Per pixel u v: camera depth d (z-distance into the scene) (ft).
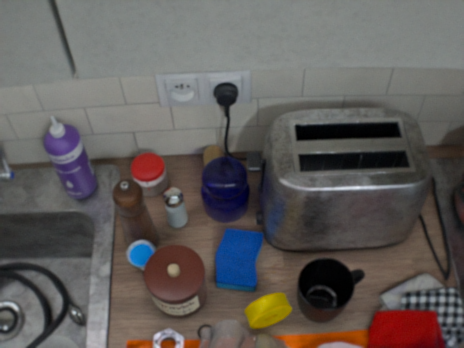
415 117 3.197
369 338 2.725
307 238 2.887
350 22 1.235
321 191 2.546
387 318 2.734
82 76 1.347
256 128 3.241
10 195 3.277
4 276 3.461
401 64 1.355
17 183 3.325
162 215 3.196
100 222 3.167
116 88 2.892
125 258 3.049
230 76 2.818
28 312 3.448
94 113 3.053
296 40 1.282
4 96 2.873
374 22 1.235
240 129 3.243
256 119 3.171
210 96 2.946
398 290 2.842
